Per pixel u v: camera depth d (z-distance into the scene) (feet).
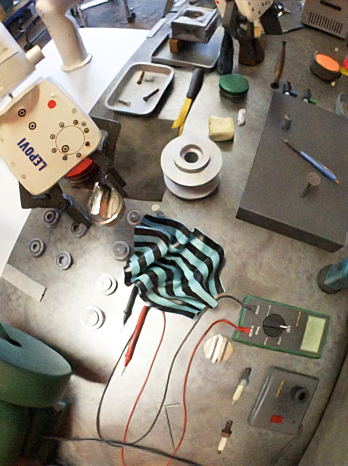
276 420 1.250
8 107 0.727
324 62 1.989
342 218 1.533
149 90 2.122
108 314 1.616
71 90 2.747
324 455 0.981
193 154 1.668
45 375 0.984
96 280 1.637
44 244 1.762
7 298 1.676
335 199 1.574
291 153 1.688
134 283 1.461
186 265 1.650
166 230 1.742
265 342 1.403
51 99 0.816
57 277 1.703
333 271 1.447
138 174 1.886
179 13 2.007
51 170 0.933
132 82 2.169
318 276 1.584
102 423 1.401
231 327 1.550
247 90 1.957
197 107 2.043
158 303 1.595
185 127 1.987
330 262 1.620
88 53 2.911
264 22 1.232
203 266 1.522
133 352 1.538
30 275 1.717
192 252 1.650
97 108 2.113
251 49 1.147
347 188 1.591
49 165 0.920
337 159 1.659
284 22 2.435
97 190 1.099
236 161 1.874
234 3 0.949
